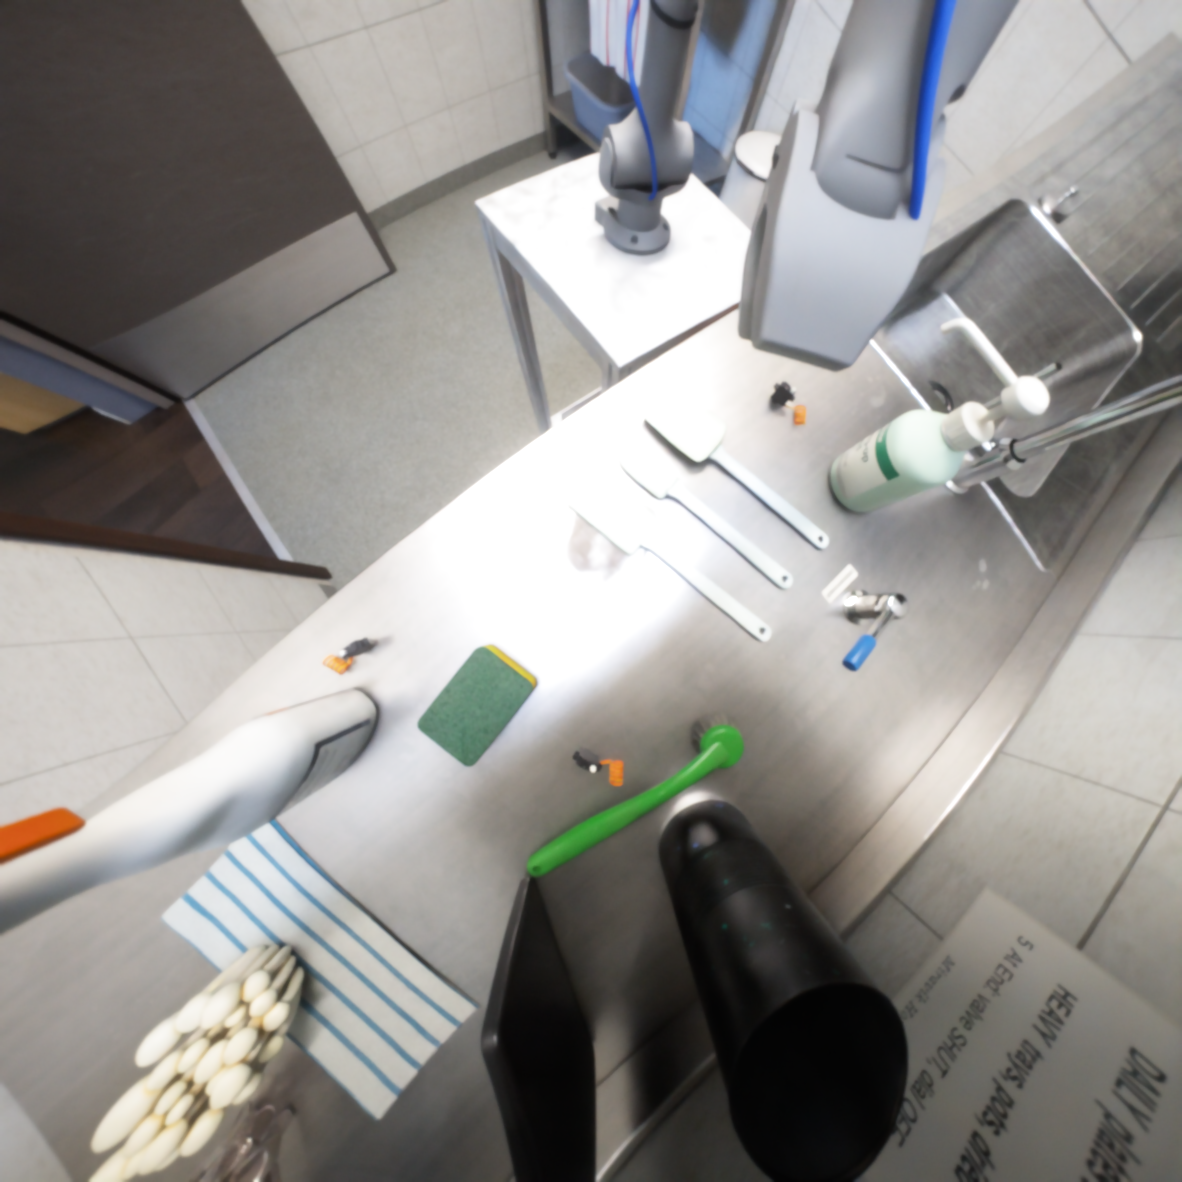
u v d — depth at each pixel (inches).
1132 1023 6.62
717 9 38.34
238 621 27.22
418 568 13.07
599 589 13.81
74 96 25.39
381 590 12.82
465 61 40.19
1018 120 28.80
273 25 31.36
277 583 34.98
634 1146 9.75
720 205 19.86
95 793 13.63
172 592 22.98
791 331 7.10
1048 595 16.60
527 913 10.63
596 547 13.94
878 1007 6.38
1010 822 10.82
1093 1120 6.26
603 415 14.57
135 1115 8.07
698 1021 11.67
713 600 14.00
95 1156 9.88
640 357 18.19
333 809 11.76
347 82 35.82
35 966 10.07
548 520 13.85
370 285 49.75
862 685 14.70
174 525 42.66
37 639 15.23
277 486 45.15
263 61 27.54
